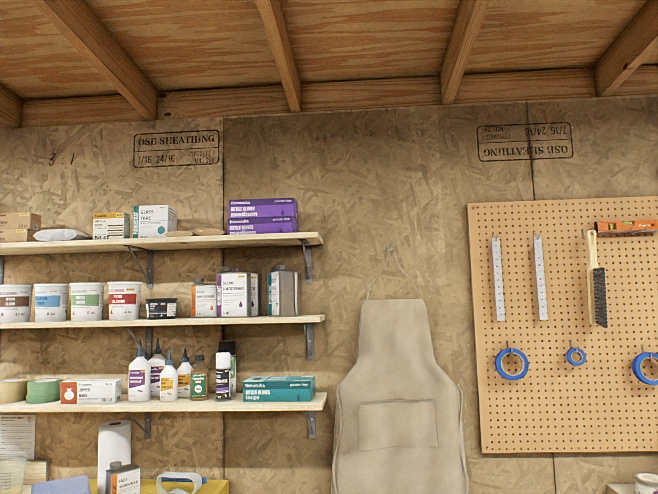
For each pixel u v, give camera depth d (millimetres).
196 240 1693
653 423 1706
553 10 1586
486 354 1776
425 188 1888
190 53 1787
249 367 1858
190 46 1744
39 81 1949
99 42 1580
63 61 1816
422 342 1756
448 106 1920
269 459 1813
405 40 1735
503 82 1935
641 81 1895
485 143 1891
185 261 1925
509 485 1741
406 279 1853
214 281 1907
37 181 2012
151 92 1975
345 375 1829
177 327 1897
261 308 1881
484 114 1905
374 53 1811
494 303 1795
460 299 1830
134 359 1895
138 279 1931
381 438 1712
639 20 1591
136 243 1709
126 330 1911
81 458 1865
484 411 1754
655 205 1793
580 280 1782
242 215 1743
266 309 1879
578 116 1877
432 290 1841
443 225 1867
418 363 1741
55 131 2032
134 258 1801
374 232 1883
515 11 1589
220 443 1833
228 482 1805
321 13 1583
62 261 1963
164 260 1932
